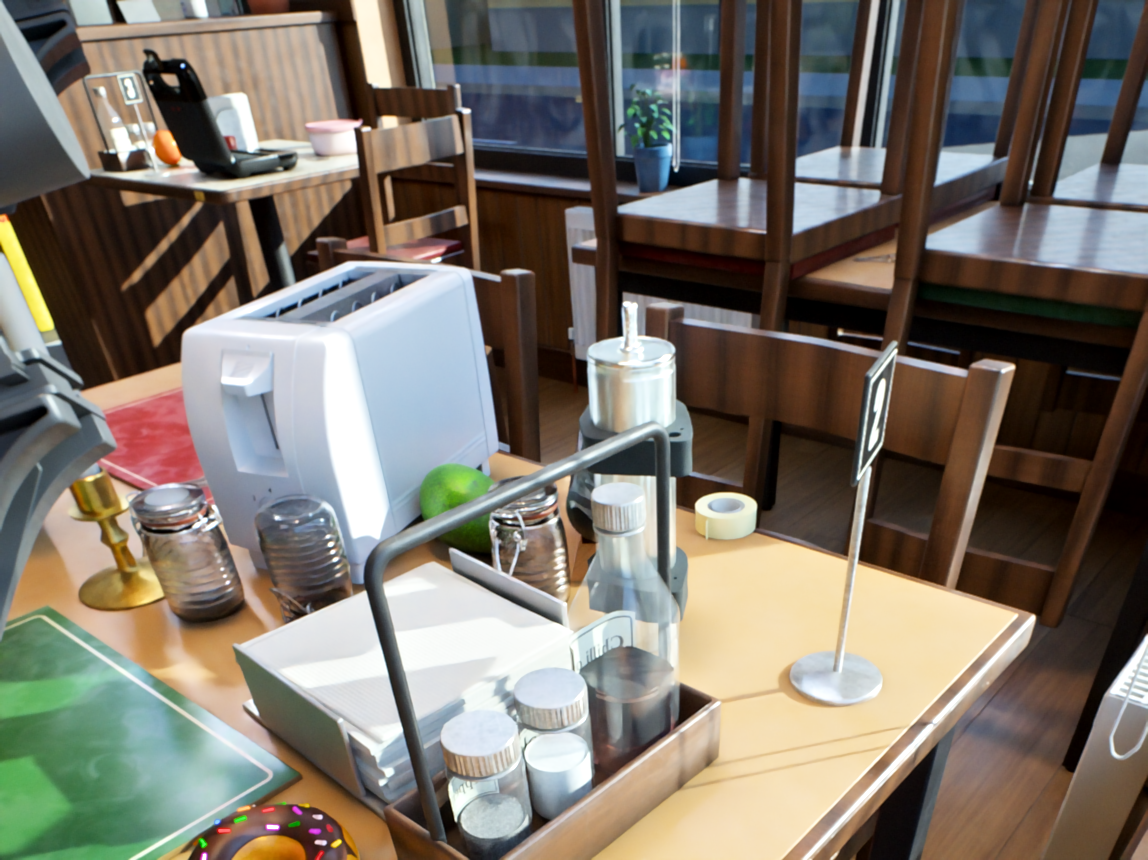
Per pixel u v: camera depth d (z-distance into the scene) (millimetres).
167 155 2528
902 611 713
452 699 557
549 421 3120
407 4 3142
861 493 552
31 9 564
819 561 776
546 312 3298
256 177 2393
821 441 2901
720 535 809
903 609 715
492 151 3243
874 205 1541
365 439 719
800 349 865
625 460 570
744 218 1486
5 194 353
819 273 1482
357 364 691
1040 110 1405
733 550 796
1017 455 1334
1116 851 1138
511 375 1113
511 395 1128
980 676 652
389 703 556
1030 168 1462
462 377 829
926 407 811
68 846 540
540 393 3329
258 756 597
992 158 1833
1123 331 1240
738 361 906
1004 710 1854
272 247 2720
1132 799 984
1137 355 1189
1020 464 1339
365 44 3141
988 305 1305
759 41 1668
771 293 1441
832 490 2644
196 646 708
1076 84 1441
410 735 426
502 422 2852
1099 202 1498
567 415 3156
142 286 2981
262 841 499
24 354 349
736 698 636
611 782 506
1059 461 1308
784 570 767
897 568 1542
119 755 603
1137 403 1221
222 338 679
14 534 395
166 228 2966
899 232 1279
